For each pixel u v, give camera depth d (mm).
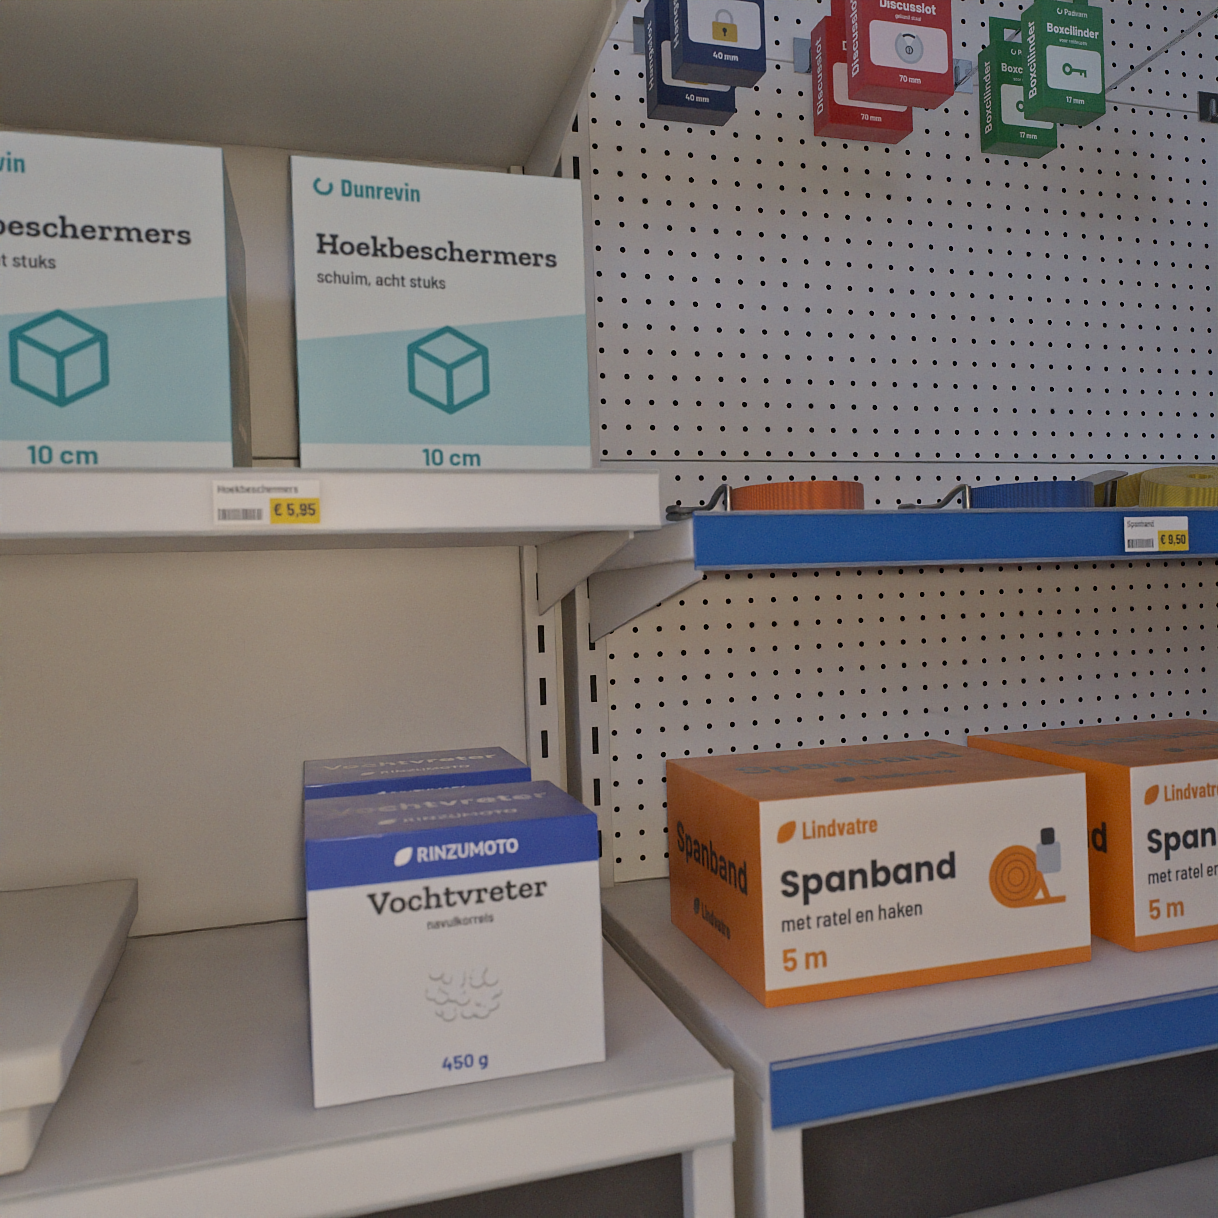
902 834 725
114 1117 577
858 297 1097
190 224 667
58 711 880
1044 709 1159
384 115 874
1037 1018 659
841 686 1088
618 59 1024
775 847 700
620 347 1023
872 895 719
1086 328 1179
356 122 885
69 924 751
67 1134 560
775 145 1071
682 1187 620
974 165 1139
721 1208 606
